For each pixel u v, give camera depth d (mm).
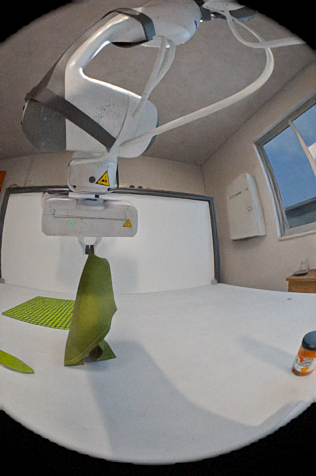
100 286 283
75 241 903
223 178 1667
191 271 1078
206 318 475
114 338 353
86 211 256
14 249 748
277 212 1010
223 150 1614
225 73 652
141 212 1069
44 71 463
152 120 148
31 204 851
